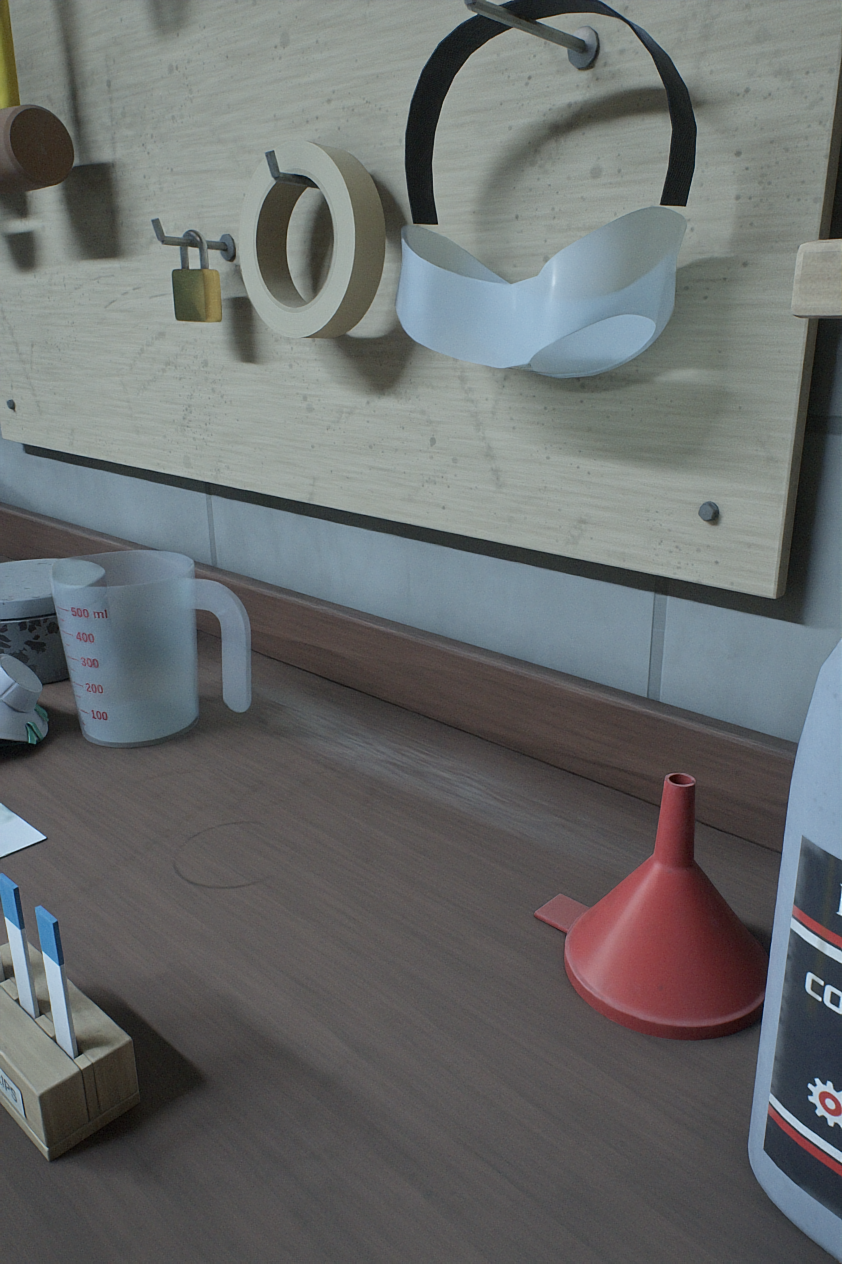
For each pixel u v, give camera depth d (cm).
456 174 55.8
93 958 45.0
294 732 67.6
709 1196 33.0
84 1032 36.3
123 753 64.9
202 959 44.8
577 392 53.8
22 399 100.5
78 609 61.9
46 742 66.7
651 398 50.8
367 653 72.2
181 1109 36.7
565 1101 36.8
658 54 41.5
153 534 93.3
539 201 52.5
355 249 56.7
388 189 59.6
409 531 68.8
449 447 61.4
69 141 76.4
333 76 60.4
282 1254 31.2
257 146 66.7
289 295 63.6
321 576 77.0
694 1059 38.7
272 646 80.6
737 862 51.8
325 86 61.1
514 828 55.2
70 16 77.8
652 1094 37.0
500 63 52.1
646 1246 31.3
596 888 49.6
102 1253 31.4
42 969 39.7
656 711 55.8
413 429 63.2
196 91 69.6
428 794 59.0
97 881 50.8
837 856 27.3
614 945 41.6
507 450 58.2
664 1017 39.7
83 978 43.7
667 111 46.5
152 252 78.3
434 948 45.3
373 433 65.9
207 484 84.8
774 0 42.2
